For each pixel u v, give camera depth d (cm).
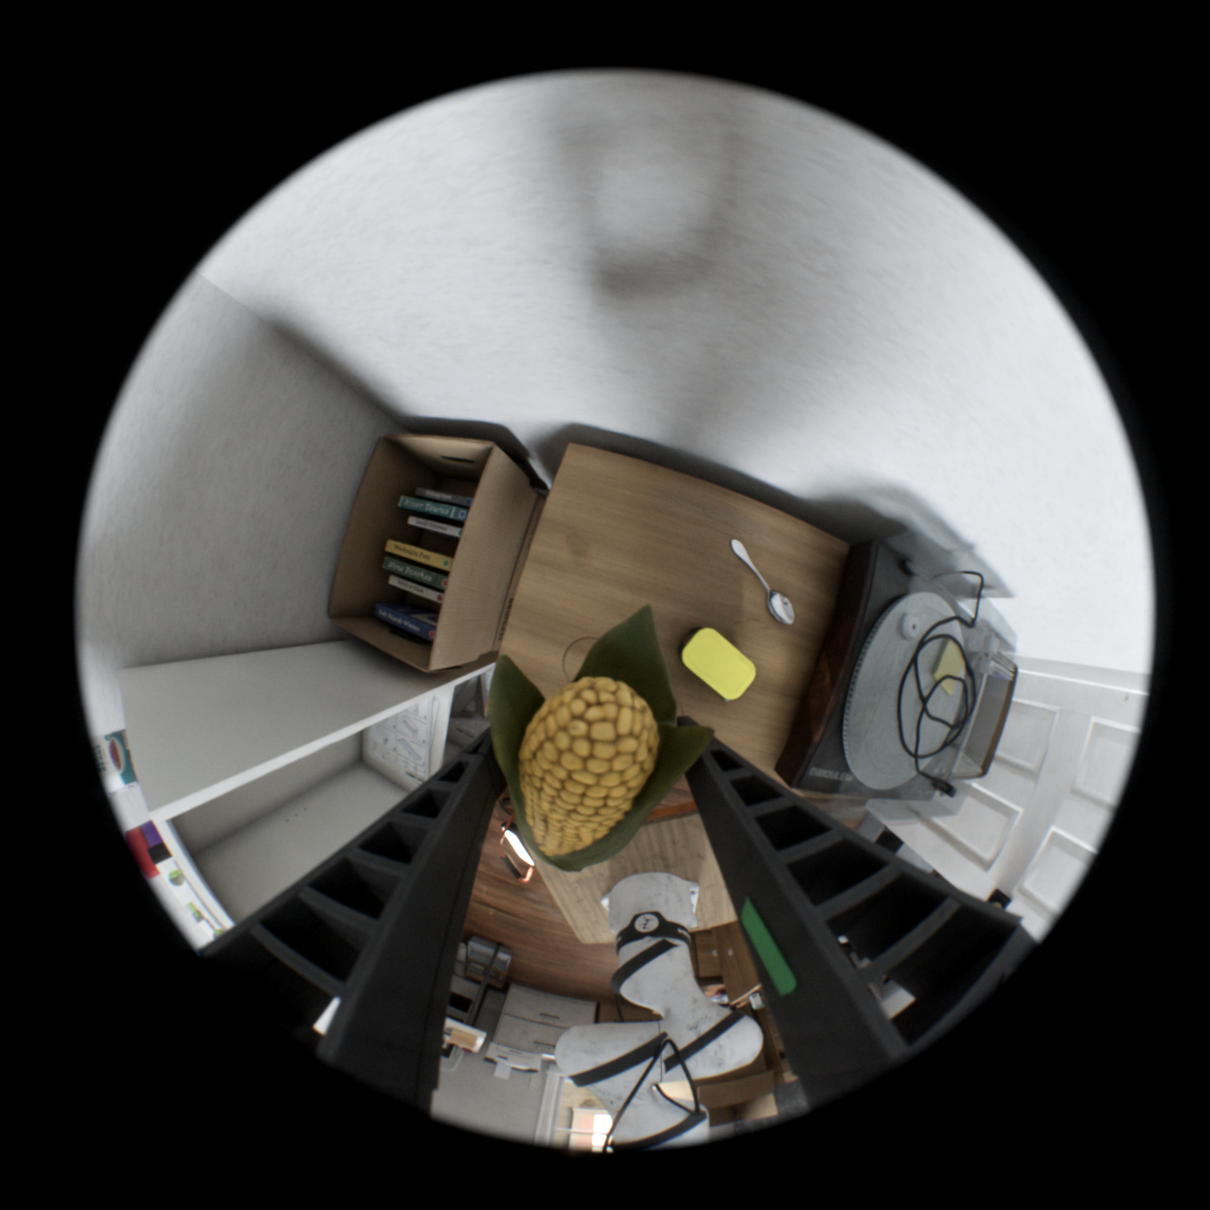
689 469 46.6
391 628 58.9
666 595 40.6
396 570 57.6
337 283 10.6
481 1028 64.5
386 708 39.4
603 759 6.7
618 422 38.9
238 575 25.0
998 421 8.1
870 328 10.6
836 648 34.5
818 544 39.7
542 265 14.2
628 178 5.5
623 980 21.7
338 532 47.3
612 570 40.8
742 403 26.6
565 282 16.1
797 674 40.0
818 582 39.8
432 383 35.0
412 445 50.7
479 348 26.4
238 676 21.7
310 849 28.5
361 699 37.8
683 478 40.3
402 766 62.5
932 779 22.9
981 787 42.5
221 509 18.4
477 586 53.5
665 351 22.8
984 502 16.6
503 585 69.0
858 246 5.0
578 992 106.9
